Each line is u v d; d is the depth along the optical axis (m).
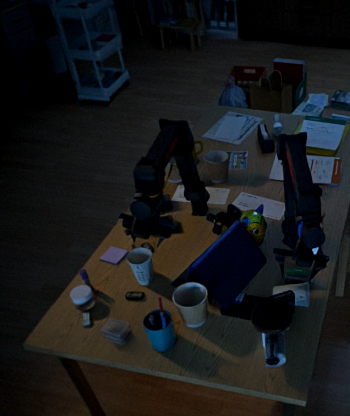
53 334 1.396
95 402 1.683
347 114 4.050
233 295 1.495
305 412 2.020
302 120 2.407
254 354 1.358
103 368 2.159
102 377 2.124
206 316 1.432
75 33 4.642
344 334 2.328
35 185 3.195
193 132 2.293
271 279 1.579
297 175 1.359
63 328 1.412
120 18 5.237
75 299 1.427
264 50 5.108
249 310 1.477
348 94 4.156
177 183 1.976
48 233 2.837
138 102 4.136
